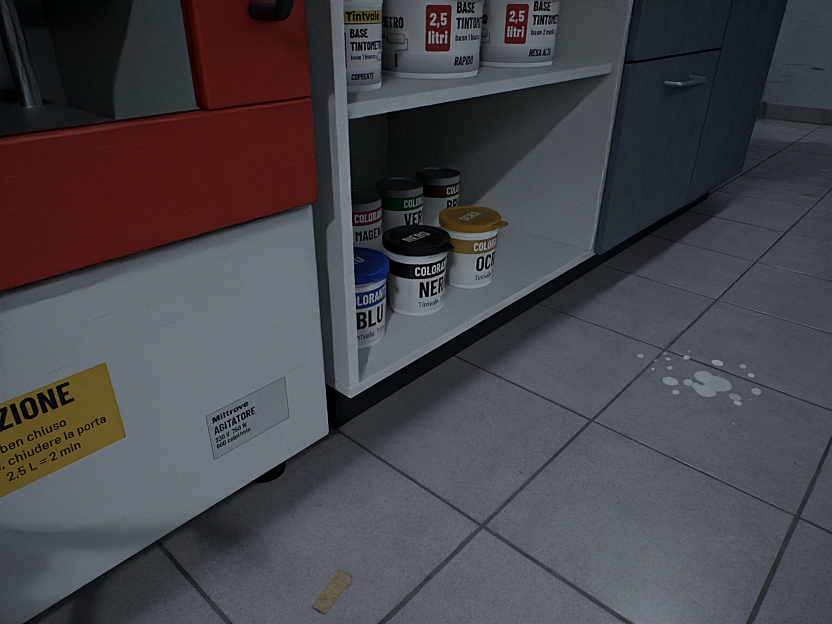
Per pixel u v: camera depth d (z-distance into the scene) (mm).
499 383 1069
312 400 797
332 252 766
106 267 536
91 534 613
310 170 638
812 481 860
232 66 536
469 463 886
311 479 854
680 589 700
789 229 1792
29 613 590
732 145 1790
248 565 725
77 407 558
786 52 3253
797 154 2641
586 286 1426
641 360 1140
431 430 952
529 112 1300
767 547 755
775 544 759
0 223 441
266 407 738
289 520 787
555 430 955
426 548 749
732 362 1135
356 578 710
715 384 1071
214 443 695
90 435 576
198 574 713
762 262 1565
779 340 1210
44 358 521
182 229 551
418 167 1574
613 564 730
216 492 722
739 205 1990
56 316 518
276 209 622
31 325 505
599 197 1260
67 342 532
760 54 1706
